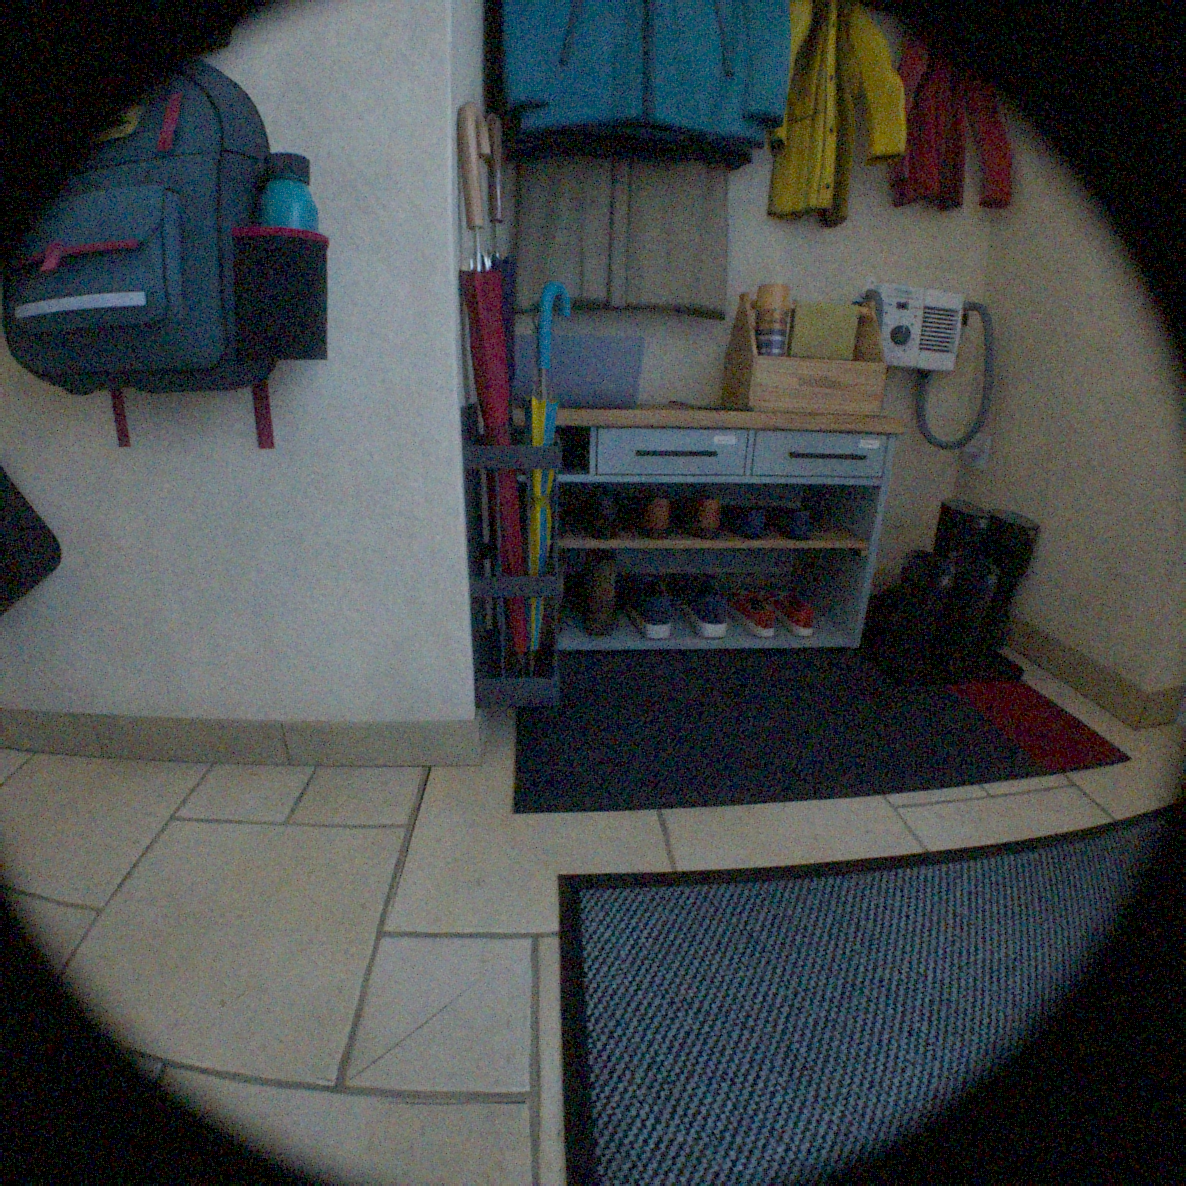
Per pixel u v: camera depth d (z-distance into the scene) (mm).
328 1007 507
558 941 593
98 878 620
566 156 1123
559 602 1205
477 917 620
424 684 835
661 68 888
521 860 702
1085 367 1040
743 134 933
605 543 1131
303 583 774
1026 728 952
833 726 978
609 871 688
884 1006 501
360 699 839
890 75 1014
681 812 788
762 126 938
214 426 698
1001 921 580
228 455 711
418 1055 470
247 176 521
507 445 784
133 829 708
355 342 676
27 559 670
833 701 1057
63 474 704
